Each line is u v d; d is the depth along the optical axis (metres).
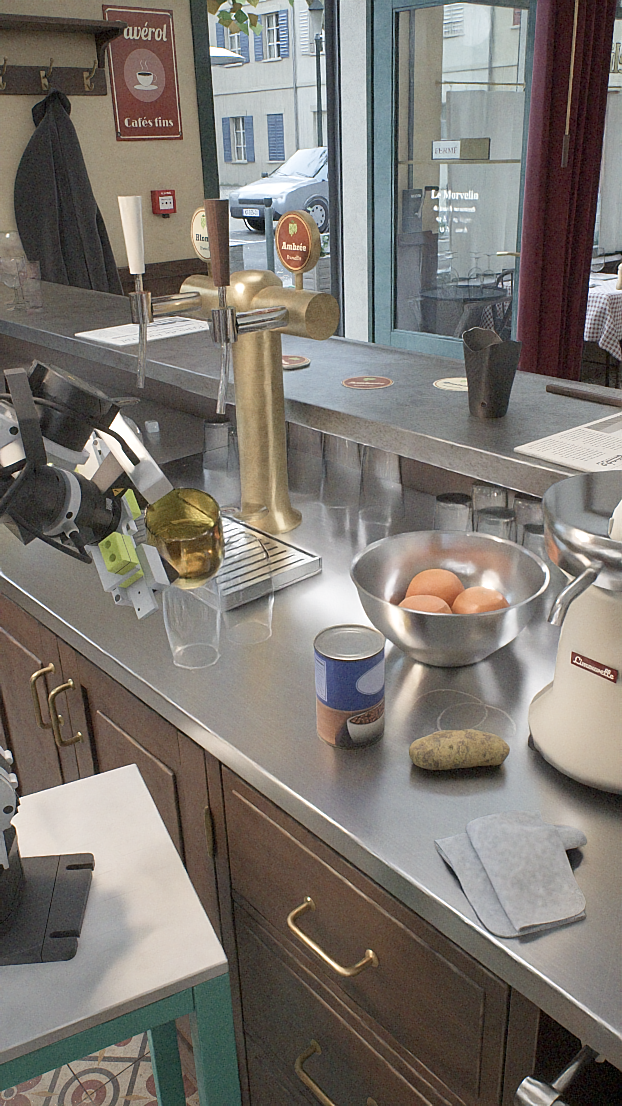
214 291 1.425
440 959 0.818
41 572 1.387
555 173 3.486
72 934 0.846
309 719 1.012
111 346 1.969
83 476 0.783
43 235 3.270
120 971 0.812
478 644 1.037
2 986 0.801
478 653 1.059
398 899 0.853
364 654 0.926
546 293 3.672
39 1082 1.578
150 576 0.804
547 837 0.784
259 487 1.485
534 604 1.060
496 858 0.774
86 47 3.245
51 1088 1.567
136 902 0.886
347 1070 1.022
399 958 0.870
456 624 1.014
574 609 0.866
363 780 0.913
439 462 1.293
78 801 1.026
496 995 0.775
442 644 1.035
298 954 1.039
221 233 1.184
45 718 1.494
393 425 1.346
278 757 0.951
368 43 4.143
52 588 1.335
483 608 1.088
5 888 0.833
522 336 3.725
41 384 0.712
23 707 1.568
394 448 1.354
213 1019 0.840
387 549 1.201
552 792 0.888
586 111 3.475
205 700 1.053
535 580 1.129
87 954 0.830
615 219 5.563
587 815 0.857
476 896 0.765
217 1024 0.844
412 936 0.843
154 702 1.088
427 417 1.395
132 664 1.131
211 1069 0.863
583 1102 0.878
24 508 0.707
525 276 3.631
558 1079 0.669
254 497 1.495
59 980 0.805
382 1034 0.946
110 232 3.508
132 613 1.256
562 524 0.809
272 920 1.062
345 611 1.244
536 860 0.768
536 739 0.924
